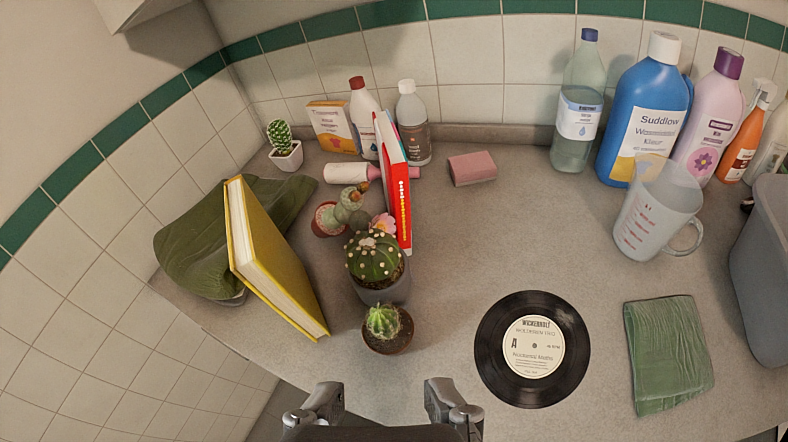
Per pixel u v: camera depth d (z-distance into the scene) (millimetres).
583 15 316
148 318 572
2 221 299
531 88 464
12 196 320
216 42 736
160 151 615
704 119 188
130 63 525
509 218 421
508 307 311
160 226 620
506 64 461
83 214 450
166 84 611
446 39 489
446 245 432
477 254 397
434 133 639
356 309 398
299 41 643
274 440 826
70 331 391
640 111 259
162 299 614
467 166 512
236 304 462
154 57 577
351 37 580
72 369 371
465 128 589
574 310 260
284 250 396
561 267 316
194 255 525
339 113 648
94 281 461
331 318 399
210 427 697
